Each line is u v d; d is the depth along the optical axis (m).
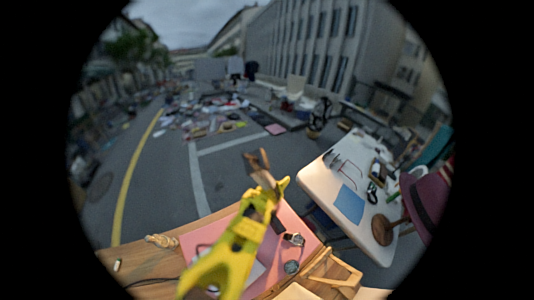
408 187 0.161
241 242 0.124
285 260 0.209
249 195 0.197
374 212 0.290
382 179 0.392
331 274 0.160
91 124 1.399
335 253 0.590
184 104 3.371
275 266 0.196
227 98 3.730
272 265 0.199
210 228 0.265
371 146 0.710
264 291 0.142
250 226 0.131
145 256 0.139
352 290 0.097
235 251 0.136
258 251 0.229
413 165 0.359
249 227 0.126
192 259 0.174
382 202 0.317
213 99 3.593
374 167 0.445
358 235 0.236
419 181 0.124
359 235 0.235
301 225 0.290
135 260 0.114
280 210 0.331
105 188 0.676
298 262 0.202
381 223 0.230
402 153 0.431
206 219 0.287
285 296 0.116
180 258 0.177
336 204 0.343
